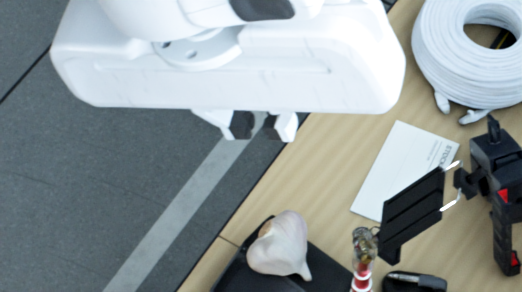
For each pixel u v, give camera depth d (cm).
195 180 227.6
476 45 136.0
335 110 68.2
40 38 241.0
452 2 138.4
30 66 237.2
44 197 222.1
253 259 114.4
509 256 124.2
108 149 229.1
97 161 227.5
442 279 123.5
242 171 229.8
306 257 119.6
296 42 63.1
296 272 116.9
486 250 128.5
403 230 84.0
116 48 64.4
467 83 133.7
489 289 126.1
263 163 231.3
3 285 211.8
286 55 64.3
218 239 125.7
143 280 215.7
